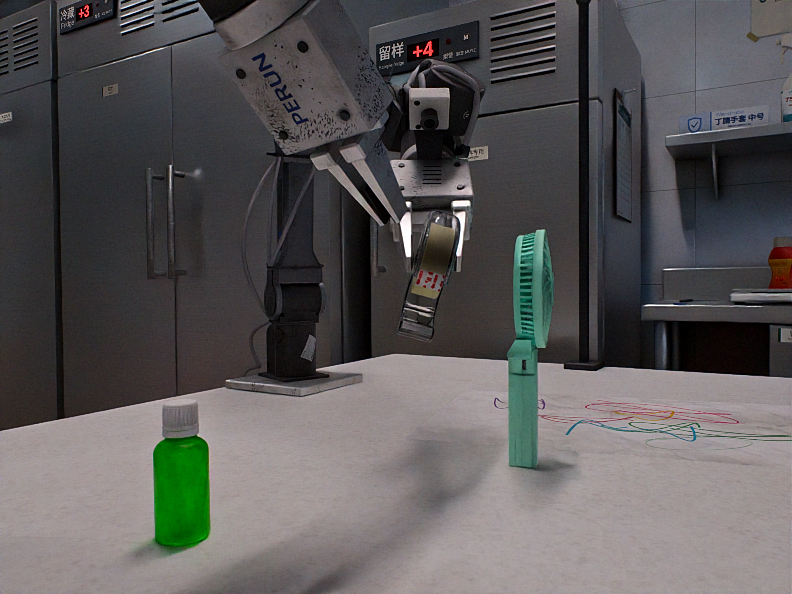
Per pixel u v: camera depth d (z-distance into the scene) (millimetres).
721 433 637
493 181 1519
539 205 1463
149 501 452
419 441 617
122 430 674
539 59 1457
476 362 1224
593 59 1396
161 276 1943
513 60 1490
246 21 323
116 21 2030
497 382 977
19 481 501
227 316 1803
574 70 1418
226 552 365
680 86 1921
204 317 1851
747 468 519
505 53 1500
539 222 1464
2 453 585
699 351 1911
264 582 327
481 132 1532
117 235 2047
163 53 1914
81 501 453
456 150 602
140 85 1972
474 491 467
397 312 1665
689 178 1914
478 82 595
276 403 820
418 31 1617
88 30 2105
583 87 1110
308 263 950
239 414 752
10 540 384
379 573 337
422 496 457
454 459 553
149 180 1876
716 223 1880
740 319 1469
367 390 914
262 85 364
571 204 1425
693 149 1766
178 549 369
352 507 436
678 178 1930
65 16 2153
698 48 1893
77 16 2118
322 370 1129
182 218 1889
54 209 2232
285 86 357
